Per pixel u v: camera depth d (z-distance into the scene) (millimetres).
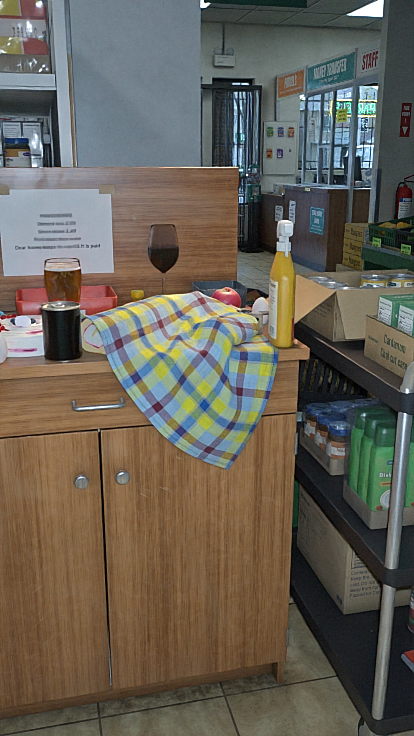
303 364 2080
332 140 7968
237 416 1405
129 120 2959
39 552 1437
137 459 1429
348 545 1676
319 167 8392
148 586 1522
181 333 1445
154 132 2997
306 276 1797
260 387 1427
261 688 1695
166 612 1552
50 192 1712
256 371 1415
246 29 9376
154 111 2973
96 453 1404
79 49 2836
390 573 1283
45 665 1518
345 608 1725
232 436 1433
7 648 1484
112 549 1475
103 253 1785
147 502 1462
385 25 6159
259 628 1625
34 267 1755
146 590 1523
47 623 1489
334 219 7677
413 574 1290
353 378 1369
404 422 1196
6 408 1334
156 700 1657
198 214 1814
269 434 1484
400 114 6376
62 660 1524
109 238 1778
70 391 1354
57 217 1733
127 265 1809
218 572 1554
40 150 2180
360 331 1542
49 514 1418
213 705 1642
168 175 1768
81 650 1528
